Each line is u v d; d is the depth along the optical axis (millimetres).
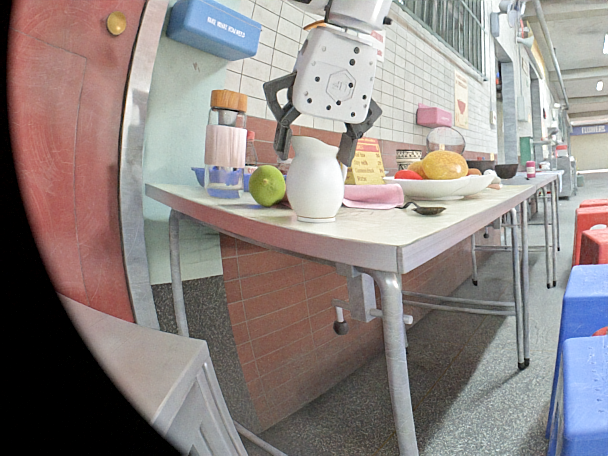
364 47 395
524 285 1064
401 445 223
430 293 1537
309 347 708
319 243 280
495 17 3416
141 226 345
